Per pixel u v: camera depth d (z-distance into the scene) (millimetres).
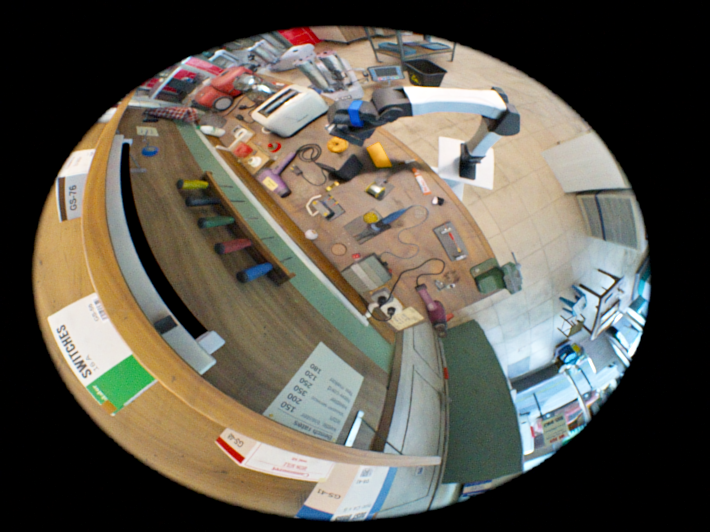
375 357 612
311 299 558
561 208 754
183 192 331
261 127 553
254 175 686
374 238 670
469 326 1475
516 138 636
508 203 1003
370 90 806
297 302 469
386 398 481
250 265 416
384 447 256
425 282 681
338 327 570
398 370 606
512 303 1325
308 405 275
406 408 471
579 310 774
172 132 323
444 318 574
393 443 283
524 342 1406
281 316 398
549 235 932
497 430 348
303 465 73
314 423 244
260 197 636
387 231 643
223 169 567
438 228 567
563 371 970
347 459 74
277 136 566
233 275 359
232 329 284
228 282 338
